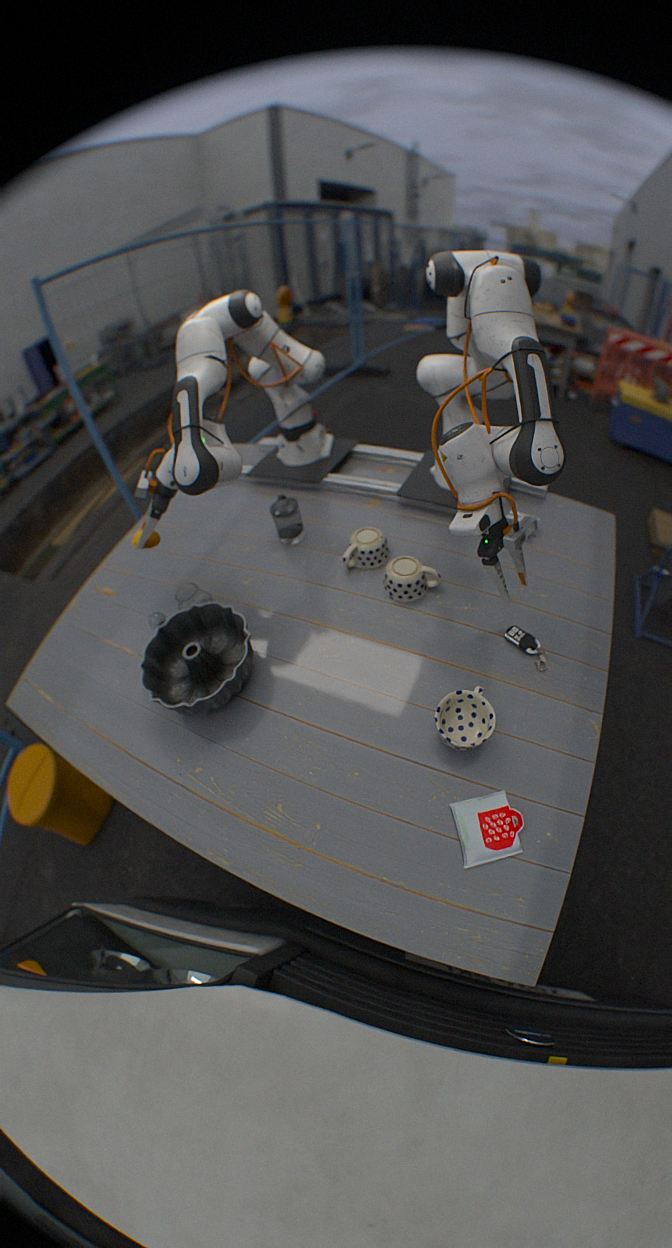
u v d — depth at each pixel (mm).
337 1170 236
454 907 615
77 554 2320
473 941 586
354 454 1203
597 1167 221
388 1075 359
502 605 904
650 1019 629
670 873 1333
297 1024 402
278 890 626
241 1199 168
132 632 890
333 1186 215
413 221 9147
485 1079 361
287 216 3869
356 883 635
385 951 852
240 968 468
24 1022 255
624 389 2453
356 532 933
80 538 2419
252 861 648
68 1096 200
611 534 1042
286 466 1132
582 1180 207
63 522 3515
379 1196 208
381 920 606
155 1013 360
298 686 810
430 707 786
